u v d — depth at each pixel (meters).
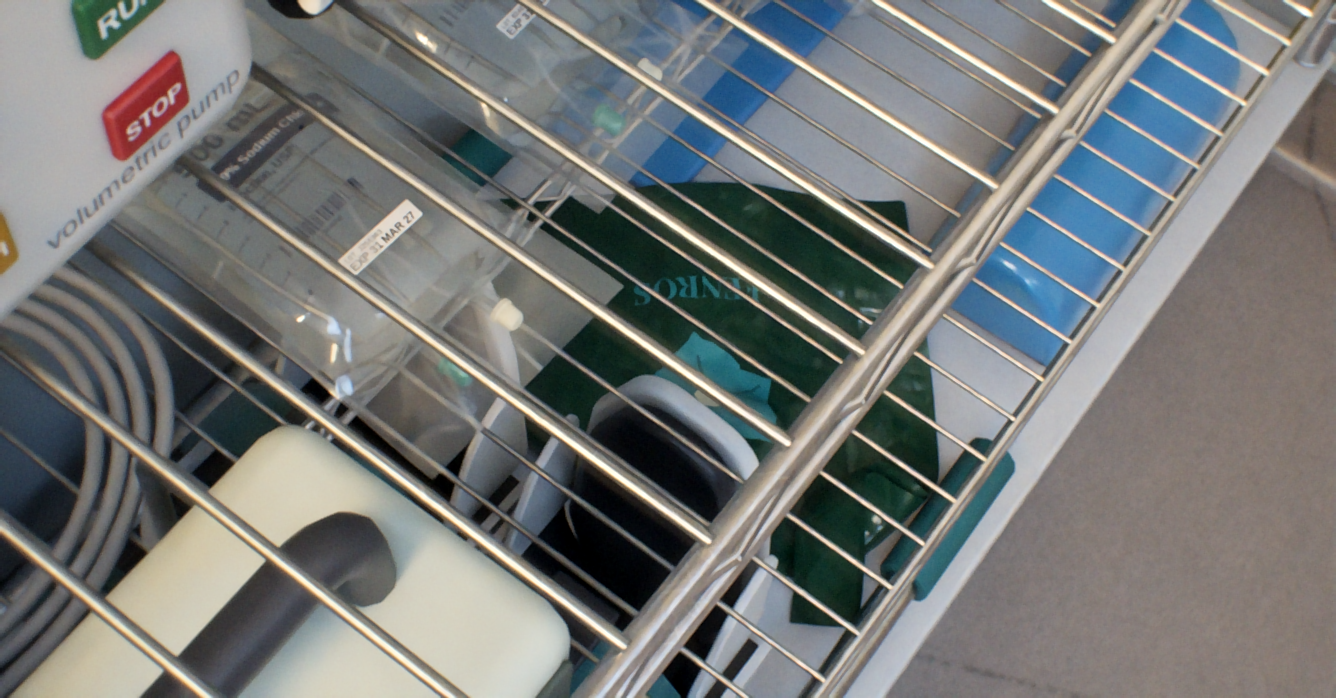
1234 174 1.346
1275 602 1.348
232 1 0.311
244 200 0.335
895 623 1.094
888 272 1.244
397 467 0.311
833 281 1.247
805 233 1.271
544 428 0.318
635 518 0.990
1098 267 1.232
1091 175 1.234
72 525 0.688
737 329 1.231
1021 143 0.364
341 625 0.505
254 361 0.319
